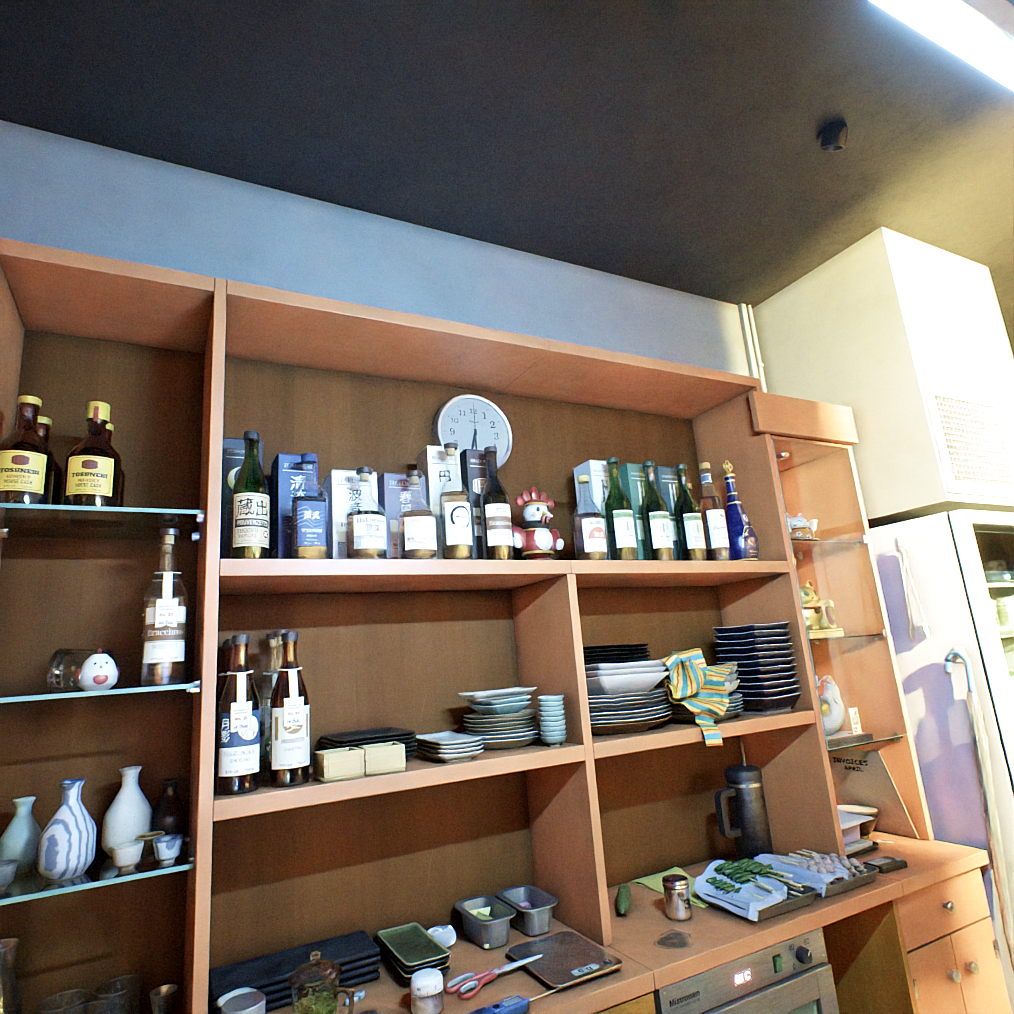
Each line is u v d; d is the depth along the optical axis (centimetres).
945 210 223.4
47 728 135.3
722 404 231.2
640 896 175.4
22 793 131.0
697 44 154.9
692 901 168.9
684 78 163.9
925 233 235.5
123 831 126.4
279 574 133.9
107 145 170.6
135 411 157.5
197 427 163.2
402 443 187.8
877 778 210.3
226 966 137.4
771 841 189.0
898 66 165.2
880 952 174.1
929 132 187.9
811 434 220.7
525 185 196.5
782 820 202.1
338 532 154.2
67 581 143.0
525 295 223.7
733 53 158.0
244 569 131.1
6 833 121.2
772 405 215.0
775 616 207.6
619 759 195.2
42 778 132.9
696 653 184.7
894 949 170.9
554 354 183.7
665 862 193.9
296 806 125.2
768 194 208.6
